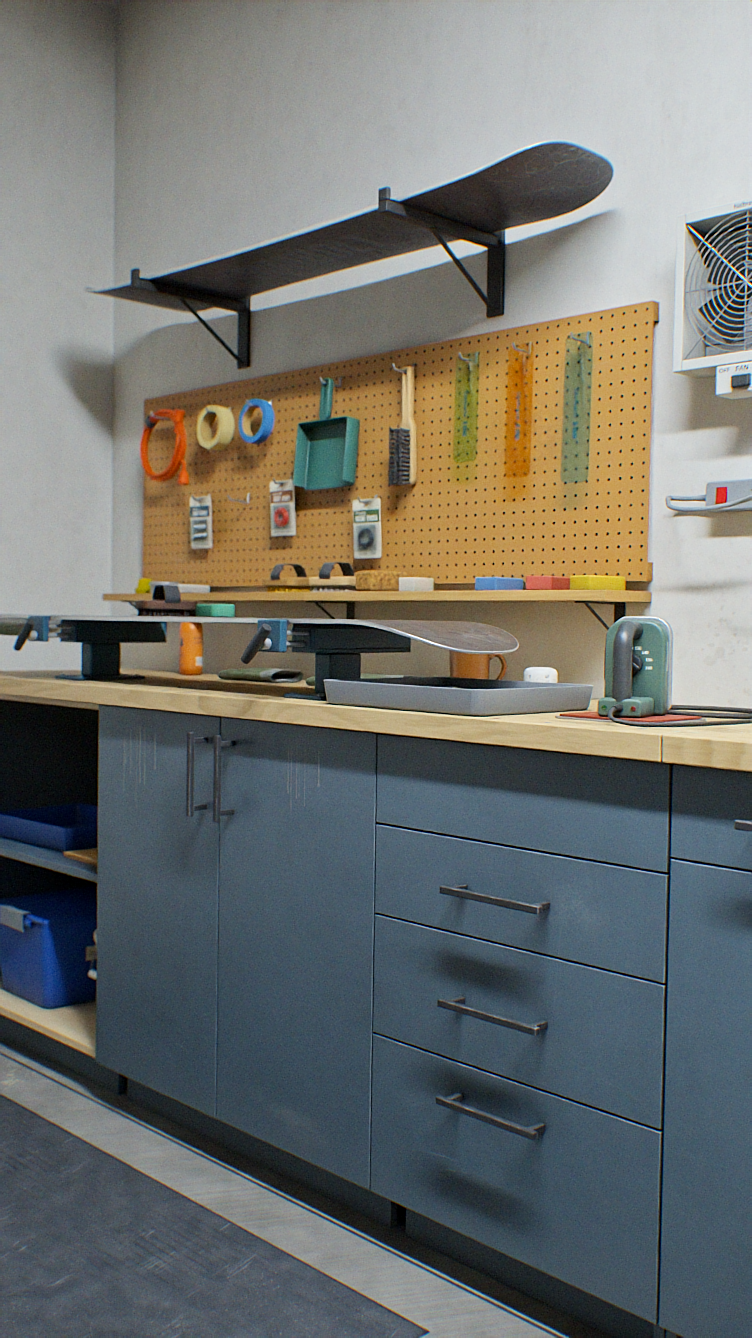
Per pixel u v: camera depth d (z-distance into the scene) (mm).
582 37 2488
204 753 2468
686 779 1712
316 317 3046
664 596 2375
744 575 2258
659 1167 1752
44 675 3107
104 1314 1926
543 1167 1894
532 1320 1939
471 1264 2092
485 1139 1974
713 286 2280
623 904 1787
